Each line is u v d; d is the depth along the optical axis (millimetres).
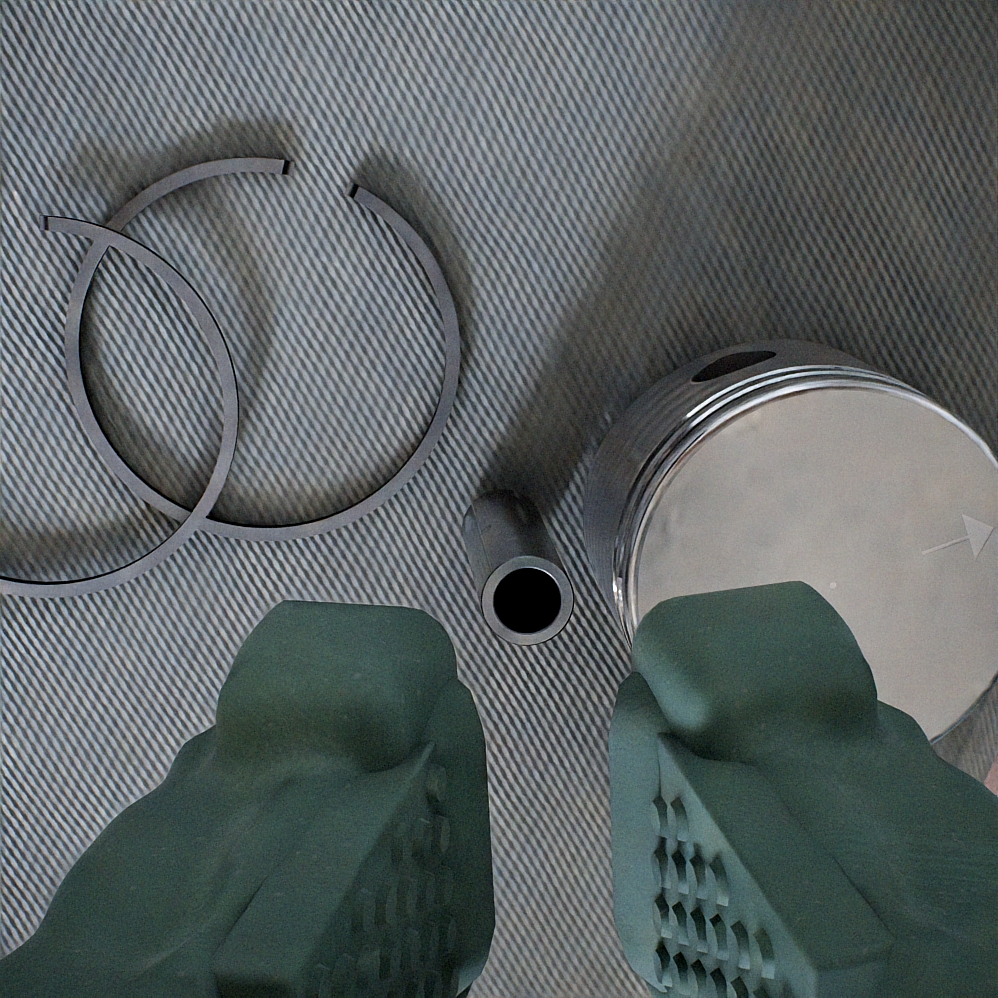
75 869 122
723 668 128
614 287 224
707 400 200
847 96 221
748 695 127
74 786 232
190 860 121
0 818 232
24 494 224
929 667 199
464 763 135
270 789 128
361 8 214
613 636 234
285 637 133
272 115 216
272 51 215
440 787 132
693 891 125
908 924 108
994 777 1204
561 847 239
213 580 228
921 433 193
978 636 199
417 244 219
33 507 224
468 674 233
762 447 192
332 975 113
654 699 133
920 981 105
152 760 232
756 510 194
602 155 220
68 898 119
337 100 216
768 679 128
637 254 223
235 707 130
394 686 129
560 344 225
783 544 195
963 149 224
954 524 196
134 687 230
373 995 121
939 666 199
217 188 218
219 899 115
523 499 225
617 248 223
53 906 119
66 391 221
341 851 119
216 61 214
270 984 106
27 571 226
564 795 238
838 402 192
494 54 217
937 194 225
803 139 222
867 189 224
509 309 223
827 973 106
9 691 229
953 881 116
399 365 224
